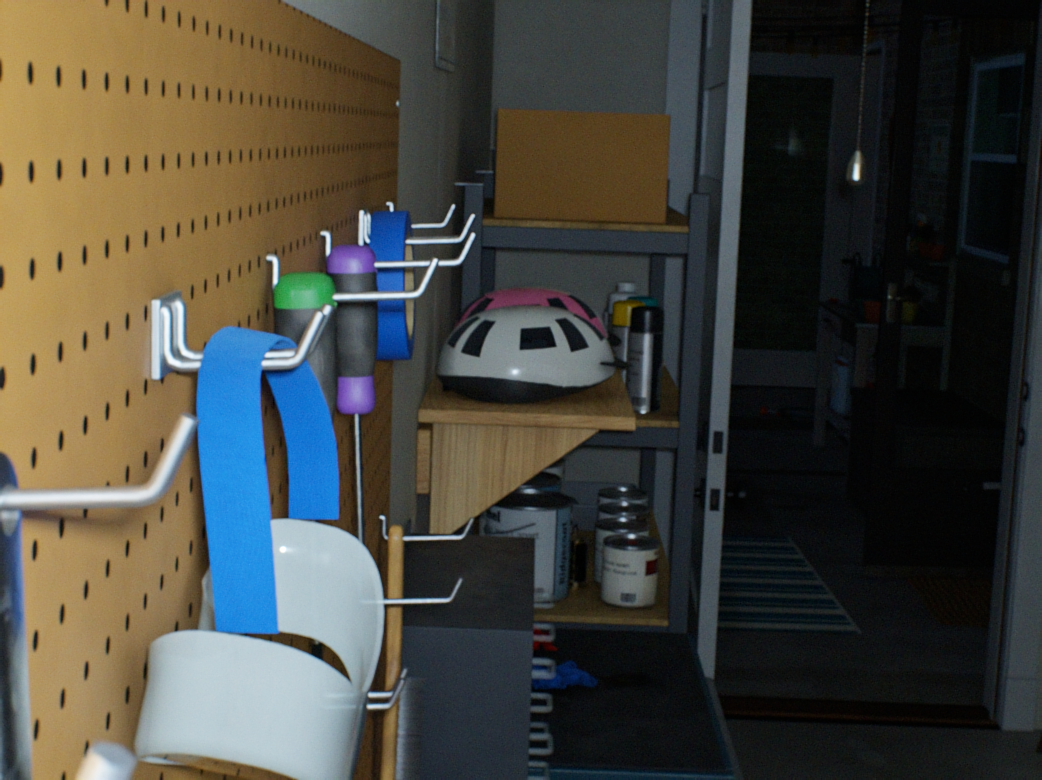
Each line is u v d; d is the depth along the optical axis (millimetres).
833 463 9569
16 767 376
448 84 2727
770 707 5383
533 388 2342
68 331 475
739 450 9865
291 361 582
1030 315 5129
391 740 1506
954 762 4984
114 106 516
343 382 1023
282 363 582
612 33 4986
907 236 6833
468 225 1233
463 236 1234
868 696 5552
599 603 3231
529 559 2086
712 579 4144
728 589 6795
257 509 525
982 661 5975
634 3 4972
